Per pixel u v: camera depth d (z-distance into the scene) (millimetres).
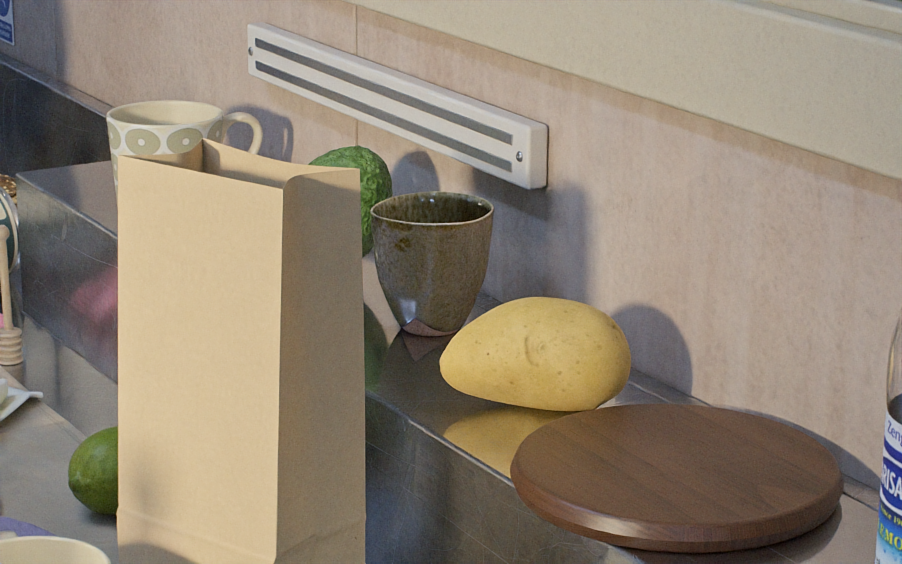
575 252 1370
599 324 1227
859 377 1150
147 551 1234
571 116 1350
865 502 1129
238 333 1159
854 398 1157
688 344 1280
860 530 1094
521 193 1415
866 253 1130
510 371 1225
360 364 1205
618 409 1211
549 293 1405
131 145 1602
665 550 1065
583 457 1142
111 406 1594
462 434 1216
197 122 1602
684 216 1264
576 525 1080
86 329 1679
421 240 1337
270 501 1169
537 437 1169
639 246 1308
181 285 1177
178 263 1175
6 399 1596
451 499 1210
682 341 1285
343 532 1224
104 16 1997
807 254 1172
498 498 1165
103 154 1990
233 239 1148
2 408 1575
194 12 1821
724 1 1183
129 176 1185
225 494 1188
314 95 1614
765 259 1204
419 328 1373
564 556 1115
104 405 1596
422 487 1238
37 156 2146
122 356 1216
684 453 1148
